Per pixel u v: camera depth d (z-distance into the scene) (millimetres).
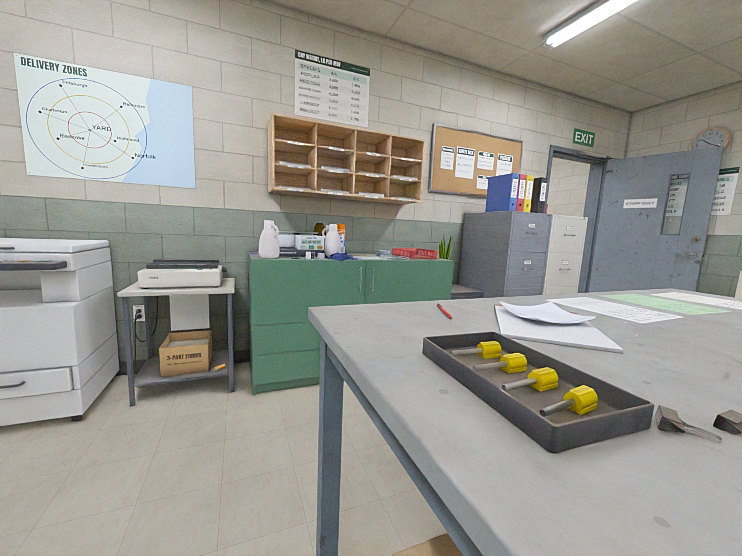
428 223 3059
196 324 2306
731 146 3138
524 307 856
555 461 294
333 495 819
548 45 2645
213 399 2013
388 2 2231
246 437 1667
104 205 2094
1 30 1799
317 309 806
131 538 1111
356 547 1115
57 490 1293
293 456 1544
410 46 2725
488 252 2894
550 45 2551
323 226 2532
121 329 2235
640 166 3607
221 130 2284
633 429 339
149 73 2080
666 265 3478
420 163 2630
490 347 524
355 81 2591
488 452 302
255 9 2252
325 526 824
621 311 937
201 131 2239
